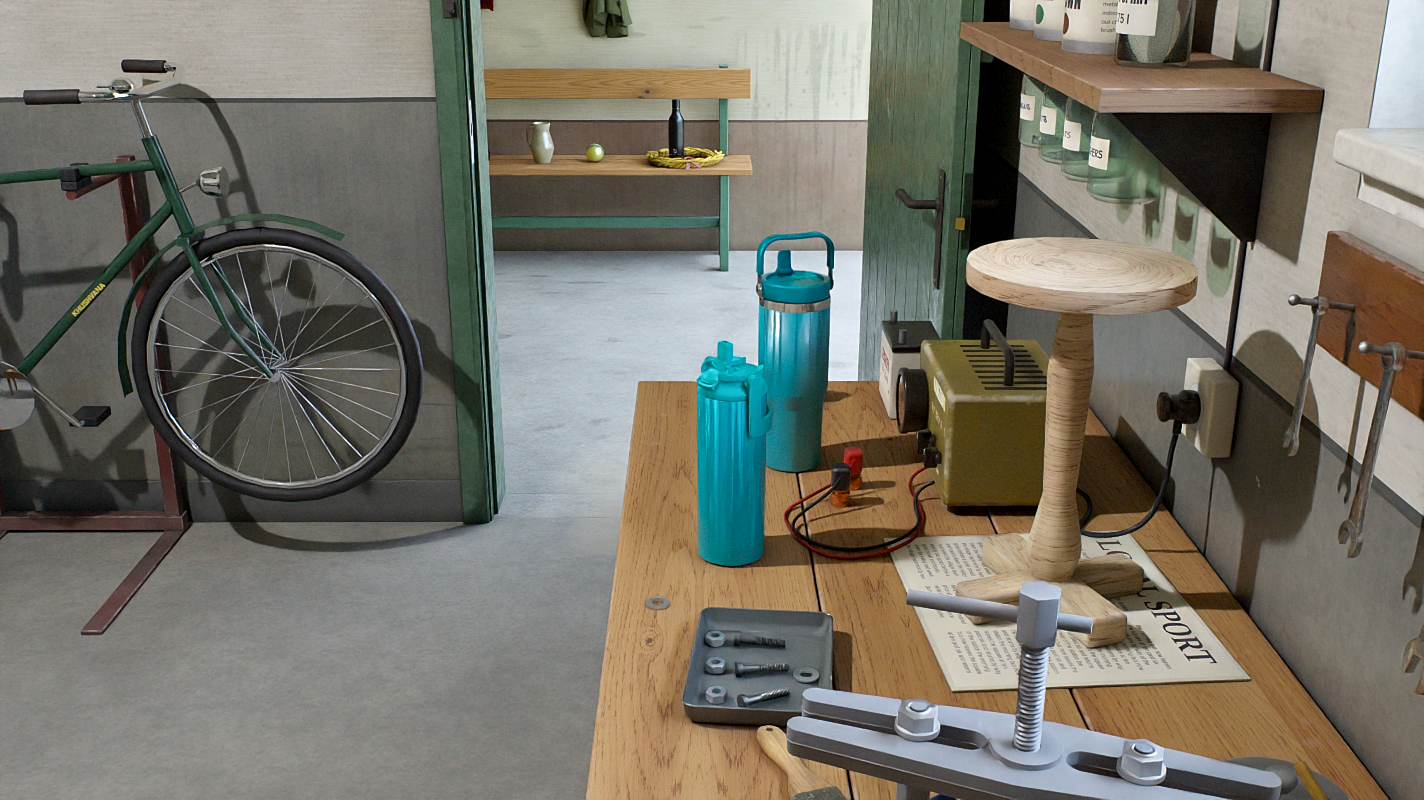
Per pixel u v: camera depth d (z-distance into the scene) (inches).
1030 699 28.94
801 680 49.97
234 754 105.71
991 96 104.35
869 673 50.88
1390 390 40.50
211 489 143.61
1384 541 44.54
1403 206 43.40
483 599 129.06
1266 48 53.15
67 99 107.67
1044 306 48.06
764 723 47.34
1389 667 44.23
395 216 134.27
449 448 142.44
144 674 116.59
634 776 44.91
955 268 95.56
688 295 227.68
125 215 131.17
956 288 96.05
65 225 134.42
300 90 130.19
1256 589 54.79
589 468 158.68
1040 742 29.55
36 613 126.52
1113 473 68.56
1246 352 55.76
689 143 249.83
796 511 64.30
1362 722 46.03
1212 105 48.86
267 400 140.58
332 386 140.11
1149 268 50.39
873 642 53.00
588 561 136.46
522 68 241.08
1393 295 42.62
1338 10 47.69
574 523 144.74
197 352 138.83
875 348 127.46
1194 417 57.56
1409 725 42.98
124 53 128.97
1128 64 55.55
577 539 141.13
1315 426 49.52
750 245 256.22
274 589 130.92
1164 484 59.08
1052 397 52.53
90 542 140.45
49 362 139.11
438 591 130.55
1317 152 49.33
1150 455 67.65
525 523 144.74
